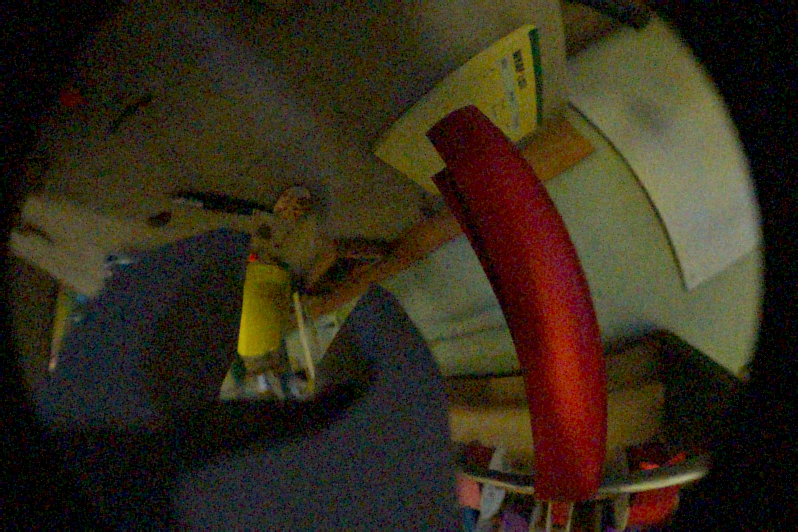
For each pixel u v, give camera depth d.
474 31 0.057
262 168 0.136
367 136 0.147
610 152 0.104
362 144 0.154
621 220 0.113
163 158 0.069
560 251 0.051
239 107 0.076
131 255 0.111
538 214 0.056
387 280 0.457
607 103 0.079
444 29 0.058
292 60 0.063
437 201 0.302
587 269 0.156
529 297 0.058
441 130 0.083
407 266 0.405
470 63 0.082
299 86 0.083
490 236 0.070
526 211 0.059
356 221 0.290
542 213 0.055
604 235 0.134
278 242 0.265
